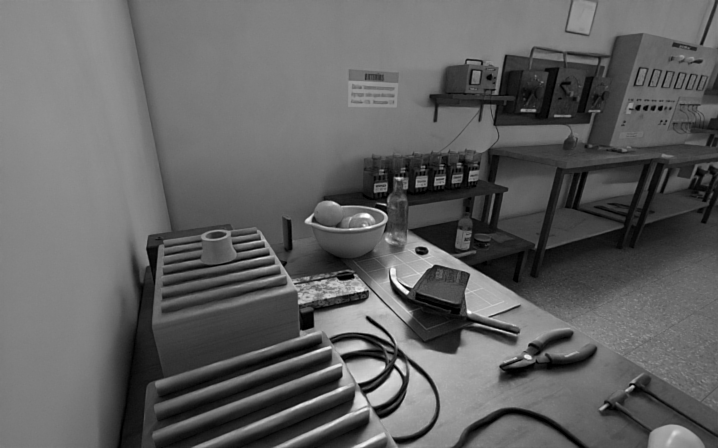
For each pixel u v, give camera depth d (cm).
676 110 332.3
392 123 208.6
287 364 28.1
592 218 299.2
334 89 184.1
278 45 163.7
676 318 198.3
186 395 24.9
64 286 27.9
